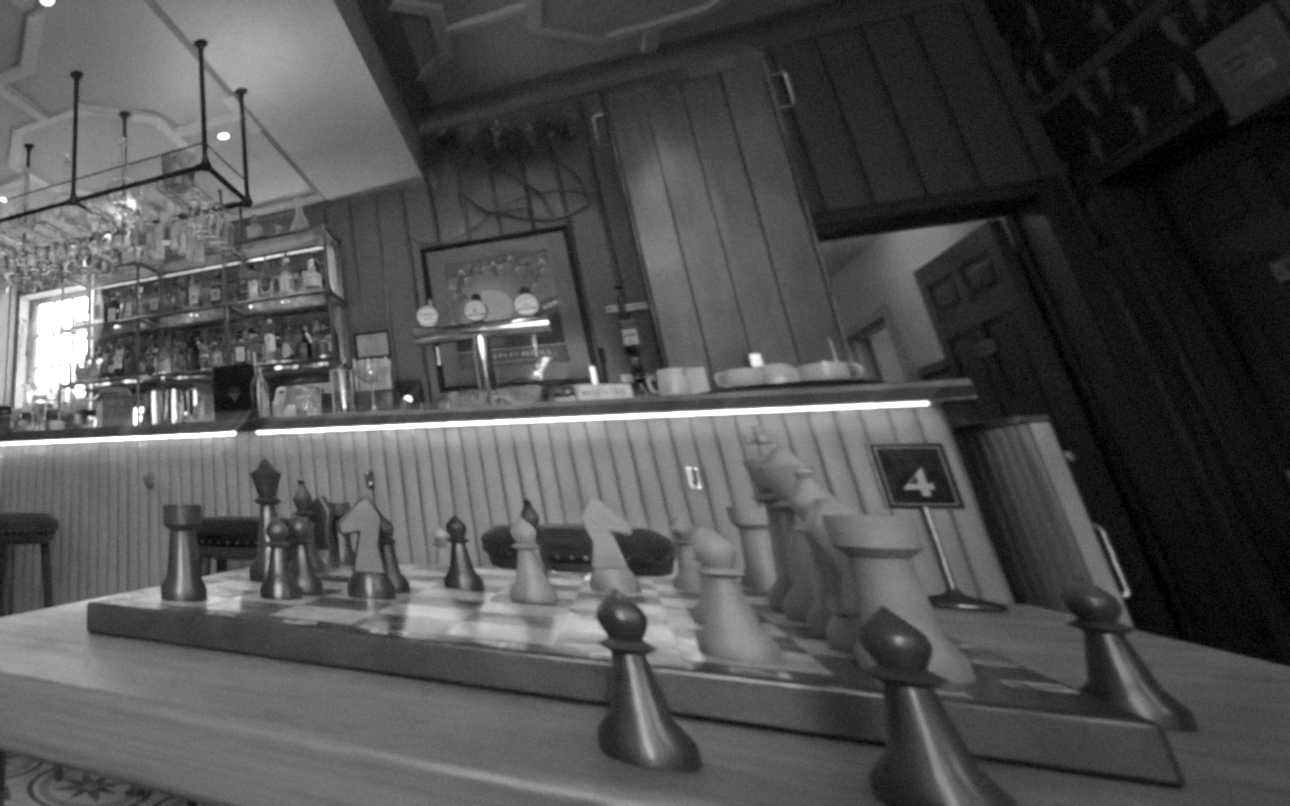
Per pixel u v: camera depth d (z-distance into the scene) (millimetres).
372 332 4402
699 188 2165
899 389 1438
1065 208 2957
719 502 1589
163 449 2399
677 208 2186
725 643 265
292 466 2142
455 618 348
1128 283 2786
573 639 298
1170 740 225
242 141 3397
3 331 5979
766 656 259
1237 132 2369
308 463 2118
